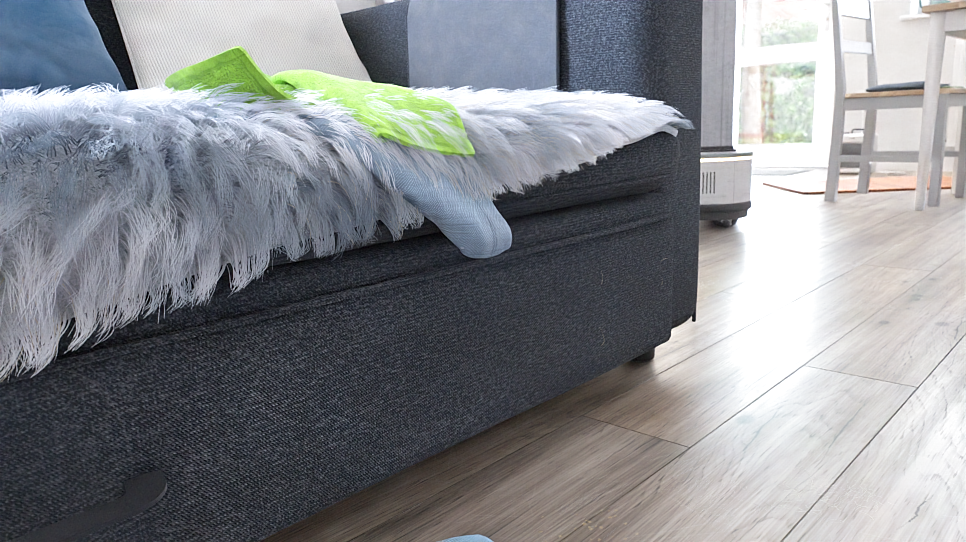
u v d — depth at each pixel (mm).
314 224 517
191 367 510
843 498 747
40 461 445
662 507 745
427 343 675
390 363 644
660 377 1113
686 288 1138
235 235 488
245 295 540
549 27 1086
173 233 436
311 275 580
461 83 1228
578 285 843
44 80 904
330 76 631
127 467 484
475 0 1180
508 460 862
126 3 1060
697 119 1101
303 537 718
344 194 556
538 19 1097
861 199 3130
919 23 4219
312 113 556
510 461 859
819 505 736
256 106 551
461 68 1222
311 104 599
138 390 484
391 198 587
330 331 593
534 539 698
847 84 4541
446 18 1228
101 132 457
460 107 700
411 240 675
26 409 436
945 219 2499
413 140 598
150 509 498
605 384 1094
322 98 608
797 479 789
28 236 397
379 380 637
